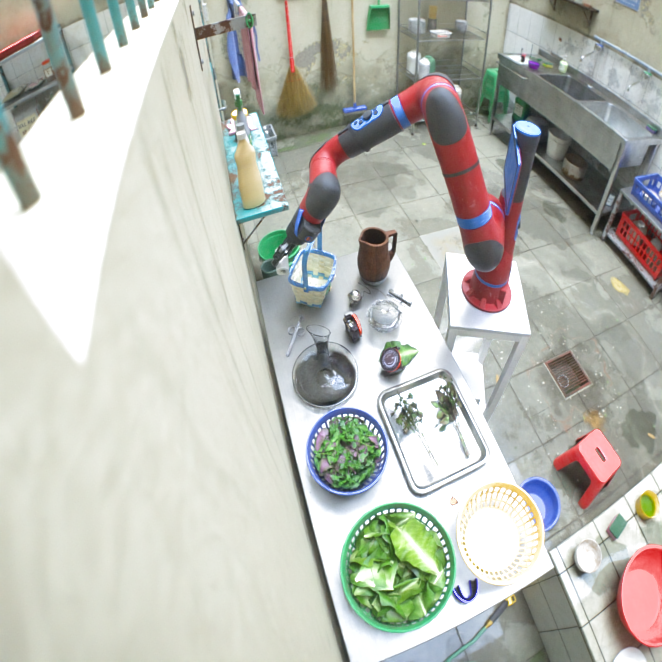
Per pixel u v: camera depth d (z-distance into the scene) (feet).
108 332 0.348
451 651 4.342
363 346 4.337
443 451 3.561
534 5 10.088
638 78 7.482
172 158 0.901
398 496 3.345
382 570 2.740
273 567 0.968
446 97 2.697
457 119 2.749
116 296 0.388
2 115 0.359
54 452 0.209
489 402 5.492
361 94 12.441
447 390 3.719
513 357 4.604
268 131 12.363
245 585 0.614
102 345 0.327
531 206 9.912
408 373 4.098
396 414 3.826
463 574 2.887
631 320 7.401
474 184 3.024
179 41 1.475
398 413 3.831
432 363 4.152
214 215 1.788
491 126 12.270
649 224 8.624
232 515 0.689
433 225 9.494
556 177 10.847
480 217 3.189
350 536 2.893
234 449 0.910
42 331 0.227
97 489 0.252
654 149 7.614
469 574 2.880
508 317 4.428
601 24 7.941
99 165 0.491
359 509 3.299
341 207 10.097
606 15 7.643
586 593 3.449
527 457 5.908
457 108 2.727
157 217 0.646
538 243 8.991
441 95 2.699
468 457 3.502
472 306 4.557
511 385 6.735
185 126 1.266
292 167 11.489
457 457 3.513
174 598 0.323
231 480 0.774
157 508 0.358
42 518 0.176
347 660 3.603
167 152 0.844
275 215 10.061
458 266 4.968
